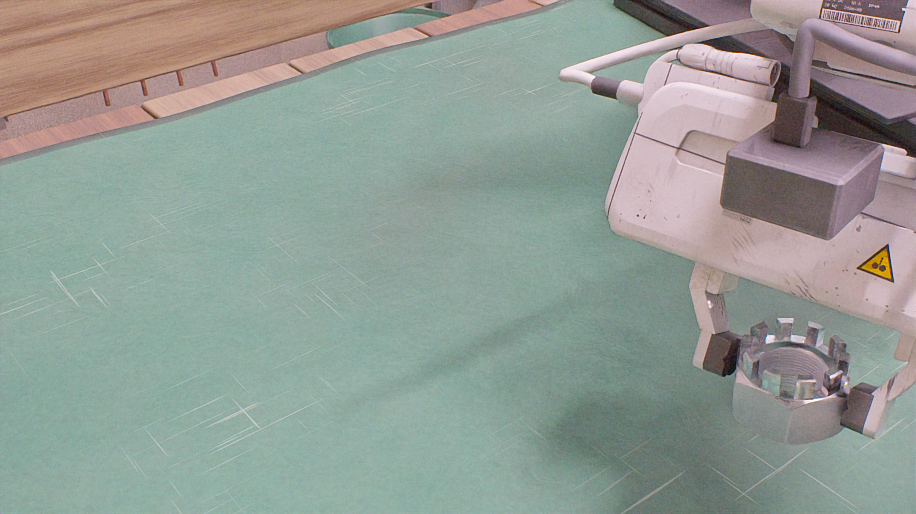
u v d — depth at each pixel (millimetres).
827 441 554
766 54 883
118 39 865
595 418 569
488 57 992
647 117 458
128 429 559
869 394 414
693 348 621
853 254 407
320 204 760
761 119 427
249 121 873
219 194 771
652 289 672
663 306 656
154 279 678
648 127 457
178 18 891
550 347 621
